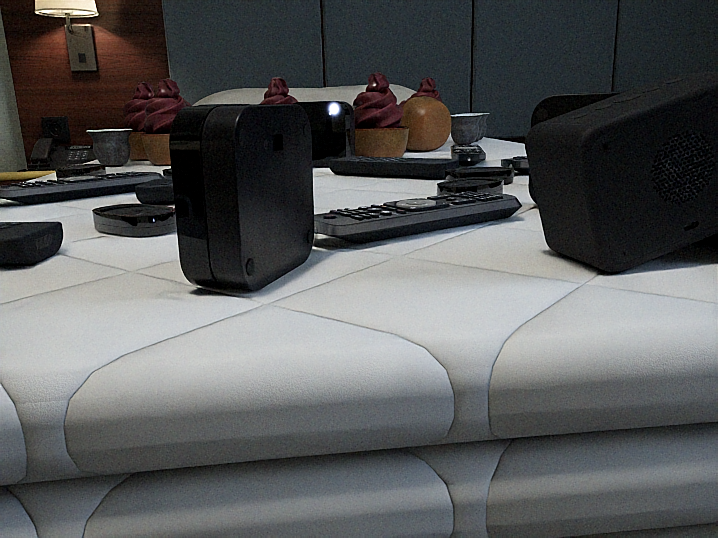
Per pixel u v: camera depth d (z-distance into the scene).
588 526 0.285
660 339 0.273
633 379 0.268
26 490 0.264
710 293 0.315
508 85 2.241
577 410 0.268
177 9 2.060
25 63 2.070
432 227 0.471
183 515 0.261
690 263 0.370
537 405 0.265
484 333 0.273
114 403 0.246
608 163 0.332
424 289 0.335
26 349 0.269
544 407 0.266
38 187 0.661
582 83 2.270
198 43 2.091
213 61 2.110
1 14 2.029
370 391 0.256
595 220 0.339
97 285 0.362
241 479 0.268
